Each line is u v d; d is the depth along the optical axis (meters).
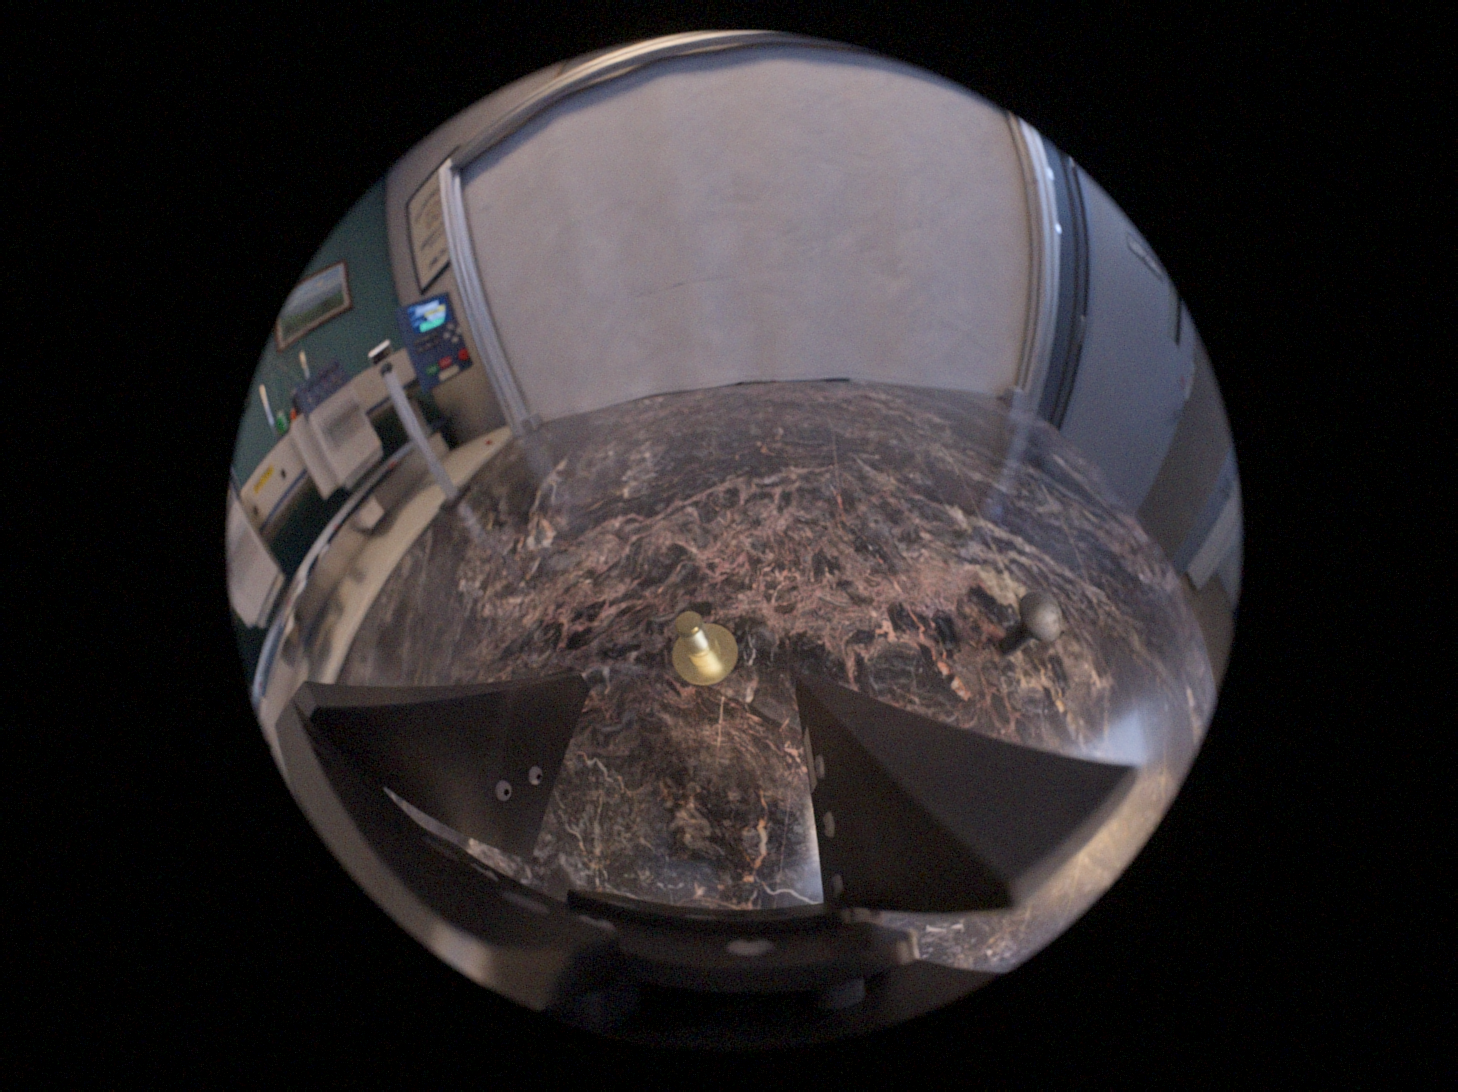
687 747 0.121
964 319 0.327
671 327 0.435
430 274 0.413
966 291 0.287
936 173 0.132
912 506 0.216
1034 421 0.328
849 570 0.183
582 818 0.093
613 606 0.188
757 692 0.138
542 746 0.065
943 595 0.157
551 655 0.165
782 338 0.432
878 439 0.298
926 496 0.223
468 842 0.064
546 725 0.070
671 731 0.128
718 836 0.089
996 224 0.162
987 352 0.361
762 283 0.369
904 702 0.120
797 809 0.094
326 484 0.243
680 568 0.205
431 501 0.483
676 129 0.138
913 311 0.342
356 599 0.271
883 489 0.236
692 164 0.202
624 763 0.116
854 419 0.340
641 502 0.269
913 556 0.182
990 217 0.157
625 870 0.074
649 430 0.396
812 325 0.409
